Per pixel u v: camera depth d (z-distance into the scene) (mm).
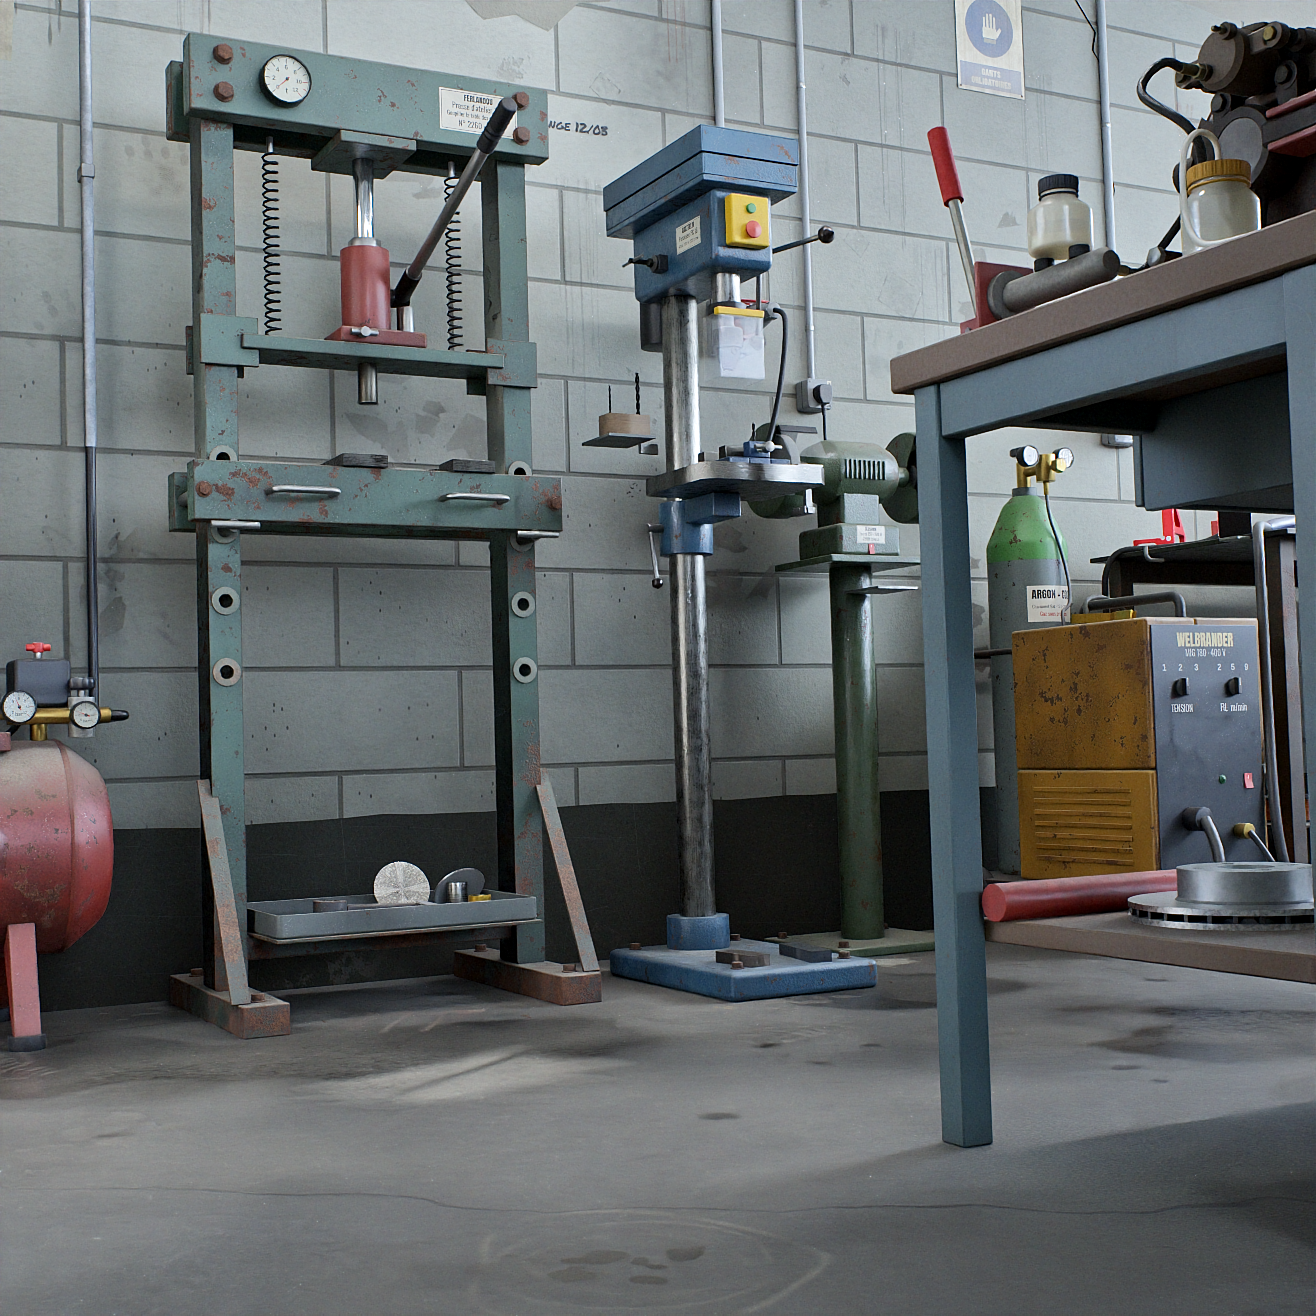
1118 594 4162
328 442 3415
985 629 4140
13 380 3148
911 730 4023
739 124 3901
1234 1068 2274
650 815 3695
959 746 1904
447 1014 2941
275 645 3342
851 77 4052
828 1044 2543
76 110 3227
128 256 3256
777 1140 1941
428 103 3153
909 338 4086
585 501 3668
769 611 3863
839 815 3719
